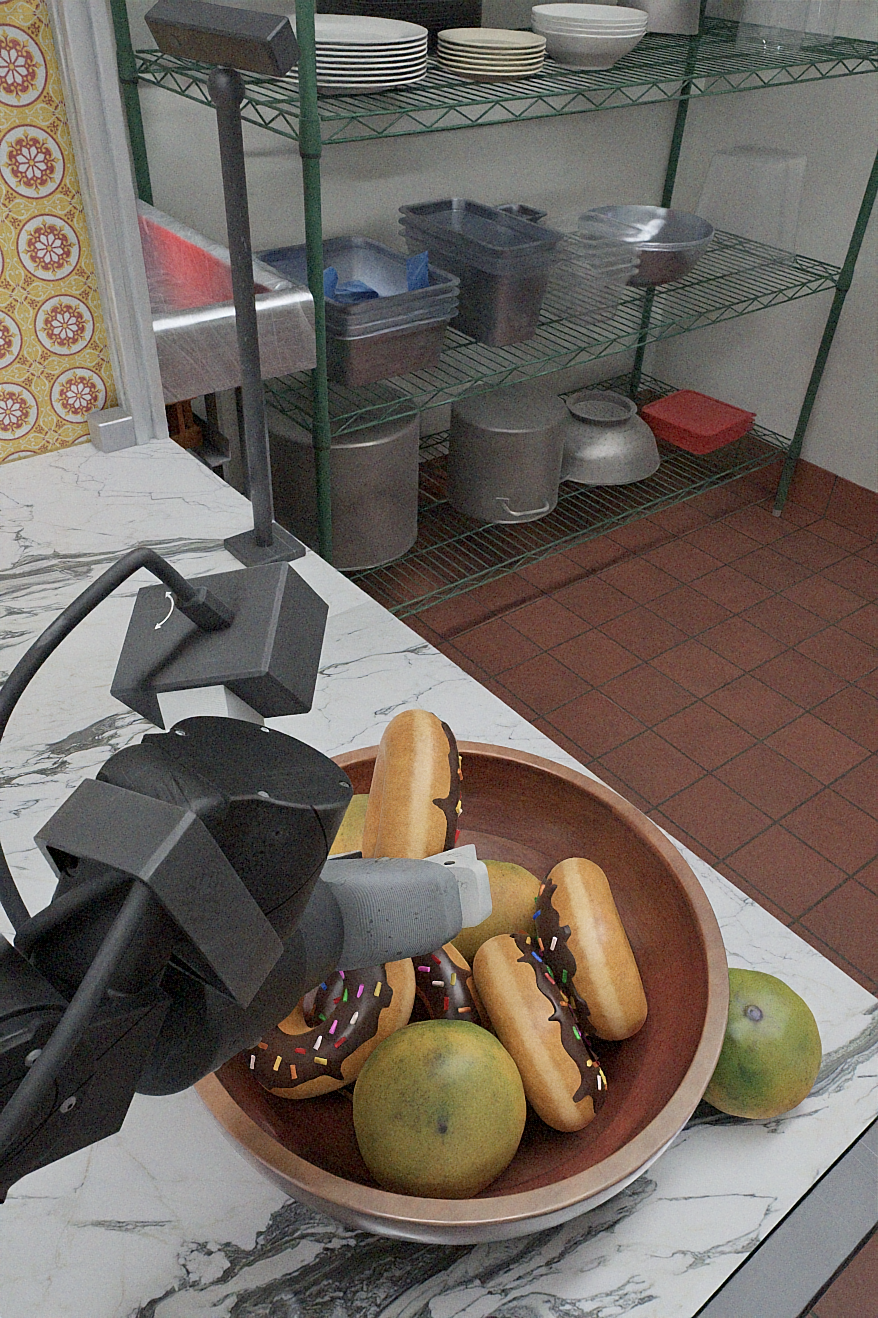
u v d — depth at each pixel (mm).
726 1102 545
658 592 2485
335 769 319
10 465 1126
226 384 1333
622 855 625
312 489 1997
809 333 2652
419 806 461
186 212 1964
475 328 1942
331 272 1809
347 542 2067
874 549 2685
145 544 1011
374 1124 449
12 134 973
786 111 2496
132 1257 503
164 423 1182
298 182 2076
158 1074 304
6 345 1065
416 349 1795
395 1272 501
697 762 2012
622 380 3049
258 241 2086
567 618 2383
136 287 1080
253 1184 531
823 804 1936
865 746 2071
